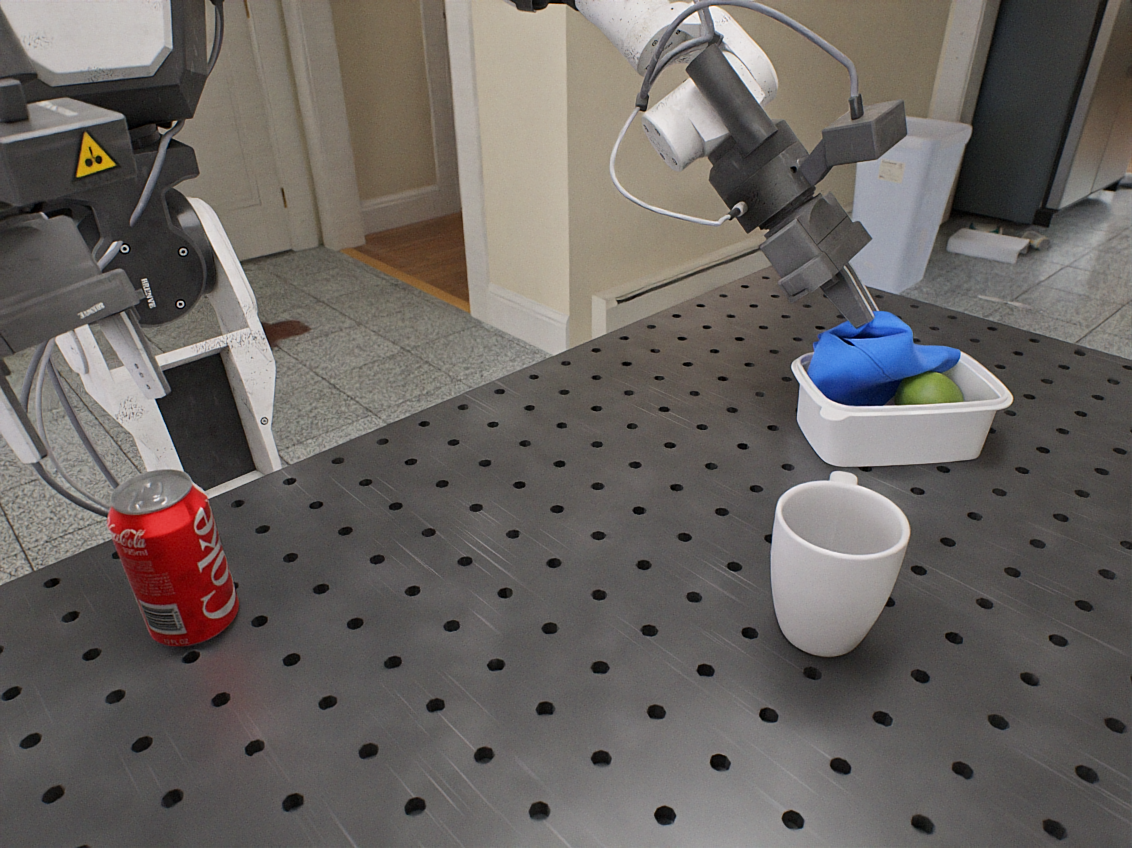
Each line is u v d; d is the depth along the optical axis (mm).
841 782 473
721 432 813
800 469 754
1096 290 3195
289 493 733
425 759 491
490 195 2733
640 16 764
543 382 912
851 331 801
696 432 814
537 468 762
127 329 520
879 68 3341
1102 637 568
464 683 541
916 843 441
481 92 2571
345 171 3621
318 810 463
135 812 463
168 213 741
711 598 607
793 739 499
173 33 666
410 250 3739
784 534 518
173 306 774
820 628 531
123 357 539
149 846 446
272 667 555
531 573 635
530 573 635
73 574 642
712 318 1060
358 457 783
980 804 460
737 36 741
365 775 482
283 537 678
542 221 2577
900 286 3176
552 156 2431
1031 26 3556
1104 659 551
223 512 709
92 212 724
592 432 817
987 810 457
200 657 564
